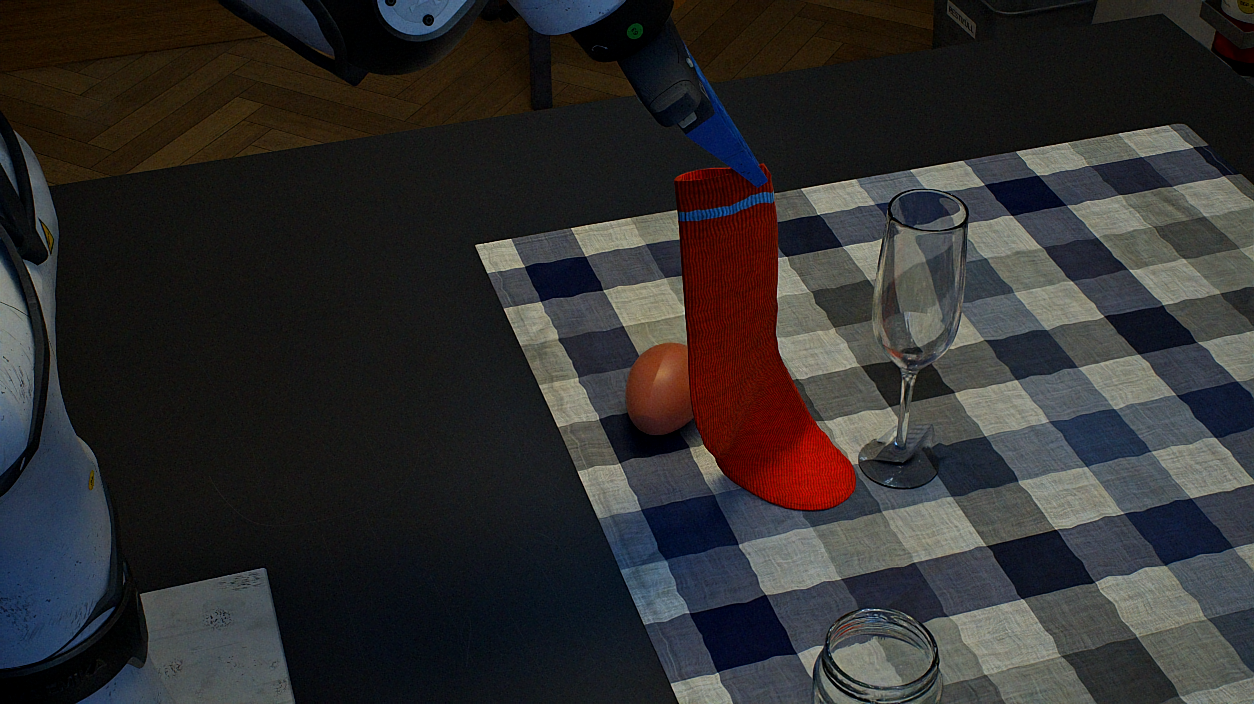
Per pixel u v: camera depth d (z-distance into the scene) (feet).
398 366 4.484
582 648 3.703
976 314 4.657
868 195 5.130
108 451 4.218
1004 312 4.664
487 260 4.864
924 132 5.429
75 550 2.929
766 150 5.344
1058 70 5.751
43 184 2.910
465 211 5.071
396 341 4.570
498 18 12.382
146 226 5.010
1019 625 3.751
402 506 4.060
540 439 4.252
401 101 11.427
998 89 5.648
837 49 12.000
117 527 3.102
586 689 3.612
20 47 12.011
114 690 3.139
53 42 12.070
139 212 5.069
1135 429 4.274
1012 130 5.439
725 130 3.346
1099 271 4.817
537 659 3.679
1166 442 4.235
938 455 4.197
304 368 4.478
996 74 5.729
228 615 3.716
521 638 3.727
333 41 2.684
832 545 3.949
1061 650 3.693
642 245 4.923
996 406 4.346
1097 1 11.101
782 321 4.633
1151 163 5.274
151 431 4.278
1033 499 4.071
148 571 3.890
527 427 4.288
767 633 3.733
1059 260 4.860
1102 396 4.377
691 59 3.489
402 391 4.402
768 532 3.983
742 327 3.748
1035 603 3.803
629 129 5.447
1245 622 3.757
